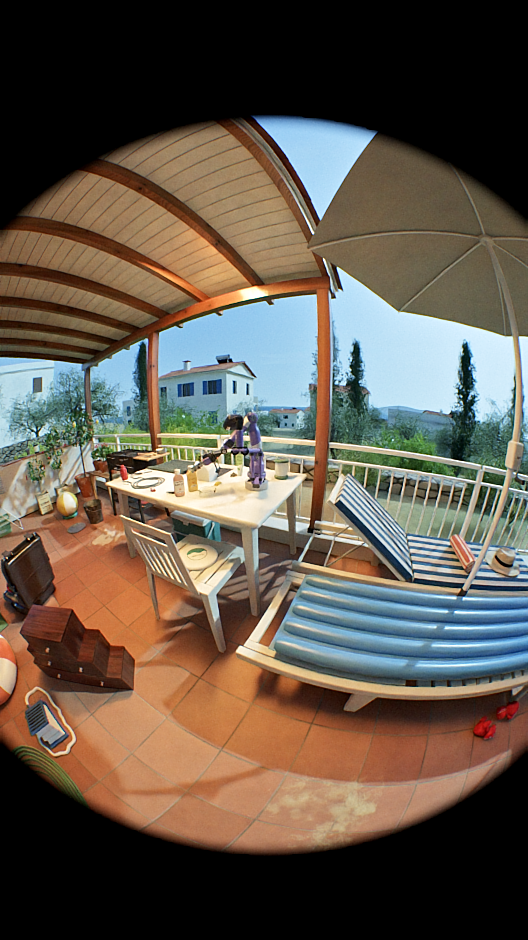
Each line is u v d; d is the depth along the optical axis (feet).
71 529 6.707
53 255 1.513
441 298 3.001
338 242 2.076
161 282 4.549
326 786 0.932
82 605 3.764
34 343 5.178
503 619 1.910
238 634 3.821
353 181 0.639
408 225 1.317
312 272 4.323
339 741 1.688
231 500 4.152
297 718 2.175
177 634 3.664
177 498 4.201
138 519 8.086
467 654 1.686
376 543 3.679
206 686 2.683
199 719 2.069
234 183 1.320
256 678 2.913
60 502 7.123
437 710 1.673
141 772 0.846
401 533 4.766
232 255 3.518
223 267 4.233
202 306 5.648
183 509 3.917
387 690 1.773
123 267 3.343
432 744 1.083
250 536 3.742
